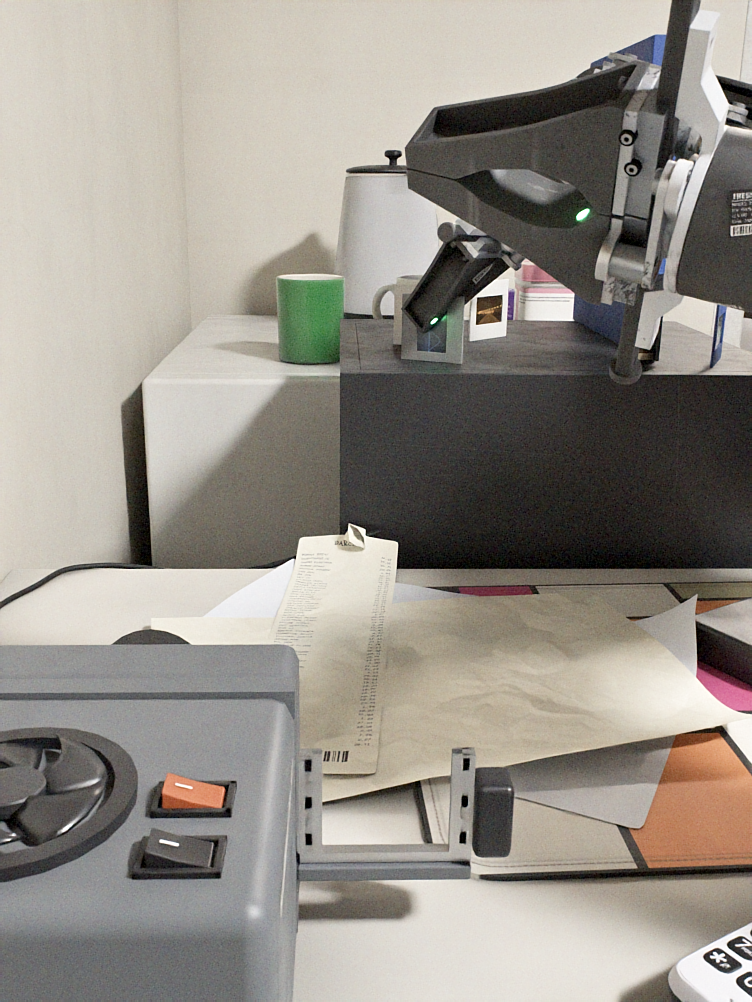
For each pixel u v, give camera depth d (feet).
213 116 5.004
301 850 1.184
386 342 2.808
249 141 5.045
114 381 3.502
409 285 2.719
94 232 3.214
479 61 4.966
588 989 1.155
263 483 3.588
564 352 2.674
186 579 2.331
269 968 0.803
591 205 1.127
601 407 2.396
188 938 0.780
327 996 1.140
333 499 3.614
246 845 0.853
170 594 2.245
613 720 1.713
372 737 1.649
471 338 2.843
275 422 3.522
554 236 1.187
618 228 1.138
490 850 1.170
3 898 0.789
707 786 1.535
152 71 4.201
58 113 2.801
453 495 2.451
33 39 2.572
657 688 1.817
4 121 2.351
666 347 2.778
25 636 2.030
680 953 1.210
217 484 3.584
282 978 0.881
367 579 2.325
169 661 1.178
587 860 1.363
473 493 2.451
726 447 2.436
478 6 4.891
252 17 4.875
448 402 2.381
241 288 5.261
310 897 1.298
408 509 2.459
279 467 3.572
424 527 2.474
